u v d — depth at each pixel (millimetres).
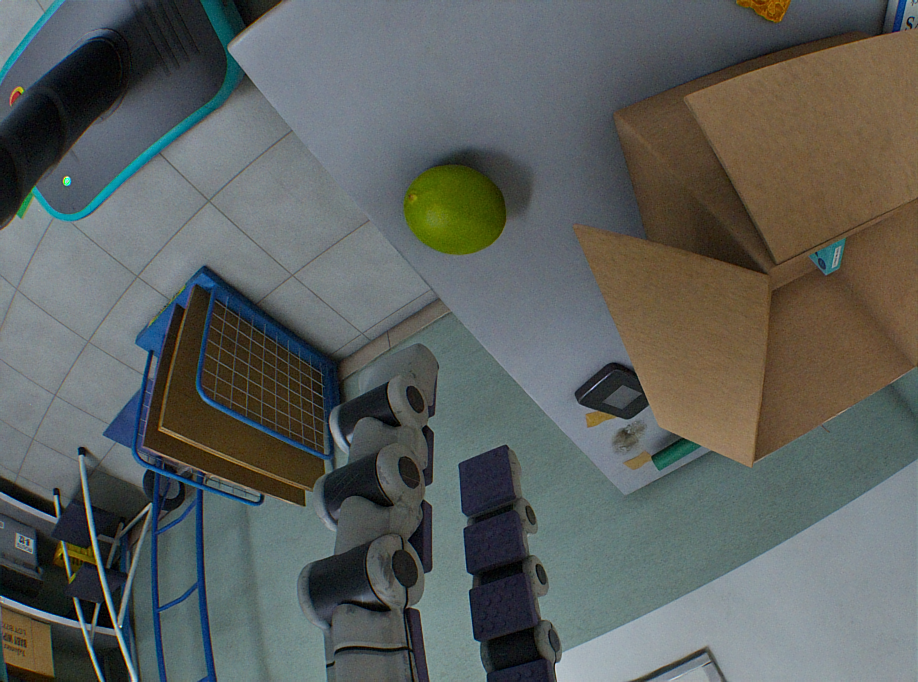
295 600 1136
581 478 1095
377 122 233
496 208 274
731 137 200
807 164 204
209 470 898
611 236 245
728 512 987
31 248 511
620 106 296
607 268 279
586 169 331
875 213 209
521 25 221
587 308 468
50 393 808
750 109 198
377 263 1229
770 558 929
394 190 276
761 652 857
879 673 782
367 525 87
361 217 1088
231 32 447
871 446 967
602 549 1017
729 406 375
